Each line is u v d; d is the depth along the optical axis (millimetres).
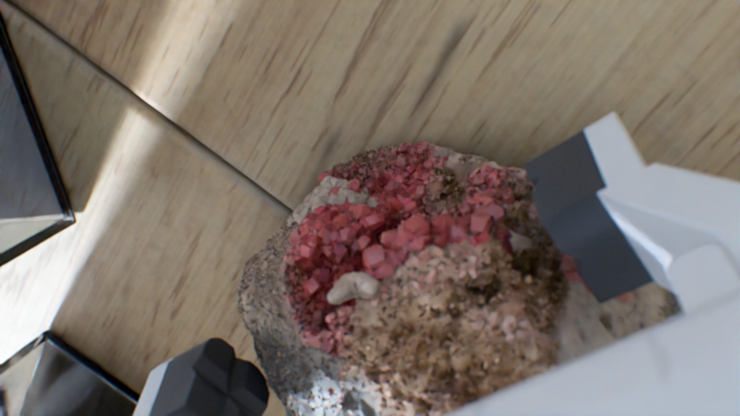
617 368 54
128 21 157
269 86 153
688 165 133
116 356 201
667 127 131
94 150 174
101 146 173
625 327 105
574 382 56
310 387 118
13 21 166
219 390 121
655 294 114
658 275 89
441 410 96
